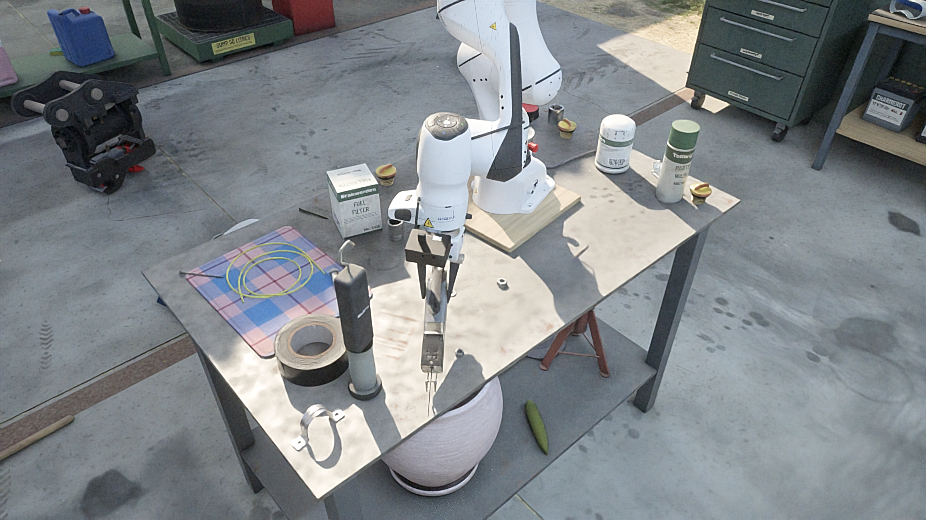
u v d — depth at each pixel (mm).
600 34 4774
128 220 2943
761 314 2515
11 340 2369
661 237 1509
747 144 3539
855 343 2401
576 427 1846
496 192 1521
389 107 3833
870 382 2260
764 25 3294
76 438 2050
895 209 3075
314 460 1044
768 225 2965
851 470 1991
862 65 2973
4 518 1841
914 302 2577
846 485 1951
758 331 2444
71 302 2526
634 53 4504
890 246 2855
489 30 1037
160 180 3201
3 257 2732
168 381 2230
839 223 2983
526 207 1551
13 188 3132
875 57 3391
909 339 2421
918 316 2516
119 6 5128
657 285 2639
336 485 1011
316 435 1080
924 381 2266
